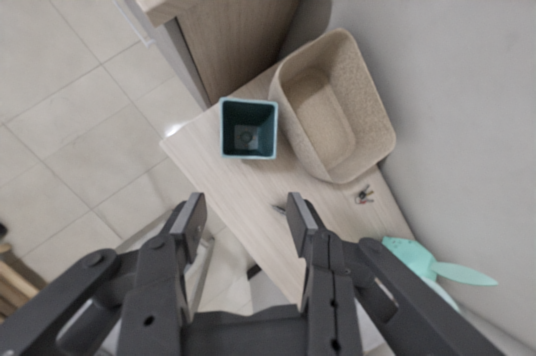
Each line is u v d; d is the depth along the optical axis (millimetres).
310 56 282
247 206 357
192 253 83
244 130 332
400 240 400
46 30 873
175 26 203
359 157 338
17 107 889
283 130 331
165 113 1024
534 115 177
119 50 942
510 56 167
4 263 901
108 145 988
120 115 981
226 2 215
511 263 292
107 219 1036
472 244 333
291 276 399
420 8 198
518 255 274
